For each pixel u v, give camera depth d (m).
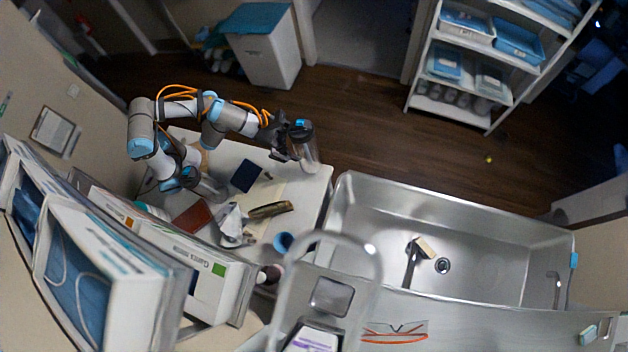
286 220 0.844
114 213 0.422
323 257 0.902
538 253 0.923
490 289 0.956
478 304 0.445
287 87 2.030
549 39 1.059
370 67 2.154
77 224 0.187
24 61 0.541
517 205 1.657
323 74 2.156
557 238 0.810
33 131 0.722
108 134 1.387
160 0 1.606
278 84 2.011
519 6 0.787
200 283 0.370
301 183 0.884
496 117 1.920
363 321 0.170
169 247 0.393
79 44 2.284
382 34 2.303
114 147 1.474
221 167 0.926
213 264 0.381
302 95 2.091
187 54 2.446
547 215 1.427
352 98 2.048
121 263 0.176
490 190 1.716
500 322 0.428
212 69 2.165
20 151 0.251
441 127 1.914
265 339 0.400
